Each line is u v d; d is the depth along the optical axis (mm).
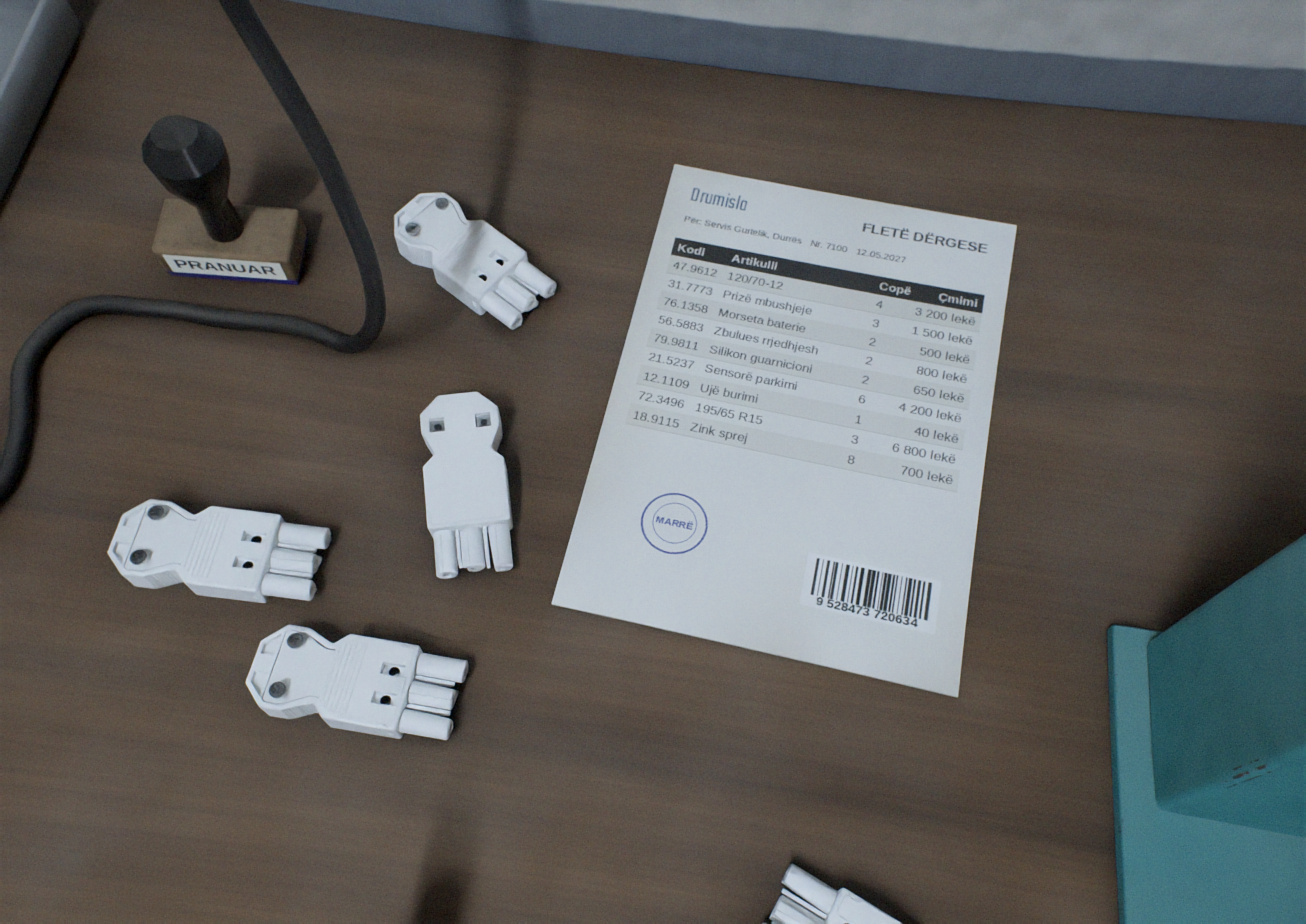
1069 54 504
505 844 382
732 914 375
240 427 446
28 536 426
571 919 373
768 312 472
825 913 369
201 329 464
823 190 500
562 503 435
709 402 454
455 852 381
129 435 444
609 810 387
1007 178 504
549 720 400
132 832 383
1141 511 438
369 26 534
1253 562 430
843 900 365
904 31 504
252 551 411
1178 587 425
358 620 414
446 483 422
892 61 519
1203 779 354
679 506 434
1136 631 412
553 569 424
